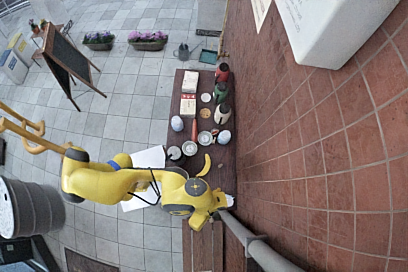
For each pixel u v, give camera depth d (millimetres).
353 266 136
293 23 275
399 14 139
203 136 1140
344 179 236
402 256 67
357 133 227
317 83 352
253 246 425
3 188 519
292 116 457
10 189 574
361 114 223
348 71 257
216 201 575
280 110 535
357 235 163
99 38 2138
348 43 217
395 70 159
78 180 371
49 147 1215
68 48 1423
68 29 2416
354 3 155
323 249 223
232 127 1205
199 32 2601
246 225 730
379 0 141
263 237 472
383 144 171
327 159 293
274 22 602
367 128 207
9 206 474
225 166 1073
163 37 2239
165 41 2277
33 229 621
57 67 1316
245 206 792
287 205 409
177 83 1307
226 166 1074
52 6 1812
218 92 1147
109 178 432
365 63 217
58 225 1011
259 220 583
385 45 173
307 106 388
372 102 201
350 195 211
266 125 644
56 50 1167
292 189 402
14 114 1071
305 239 290
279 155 510
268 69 657
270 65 638
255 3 844
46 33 1046
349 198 211
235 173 1059
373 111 198
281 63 544
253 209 671
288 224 379
